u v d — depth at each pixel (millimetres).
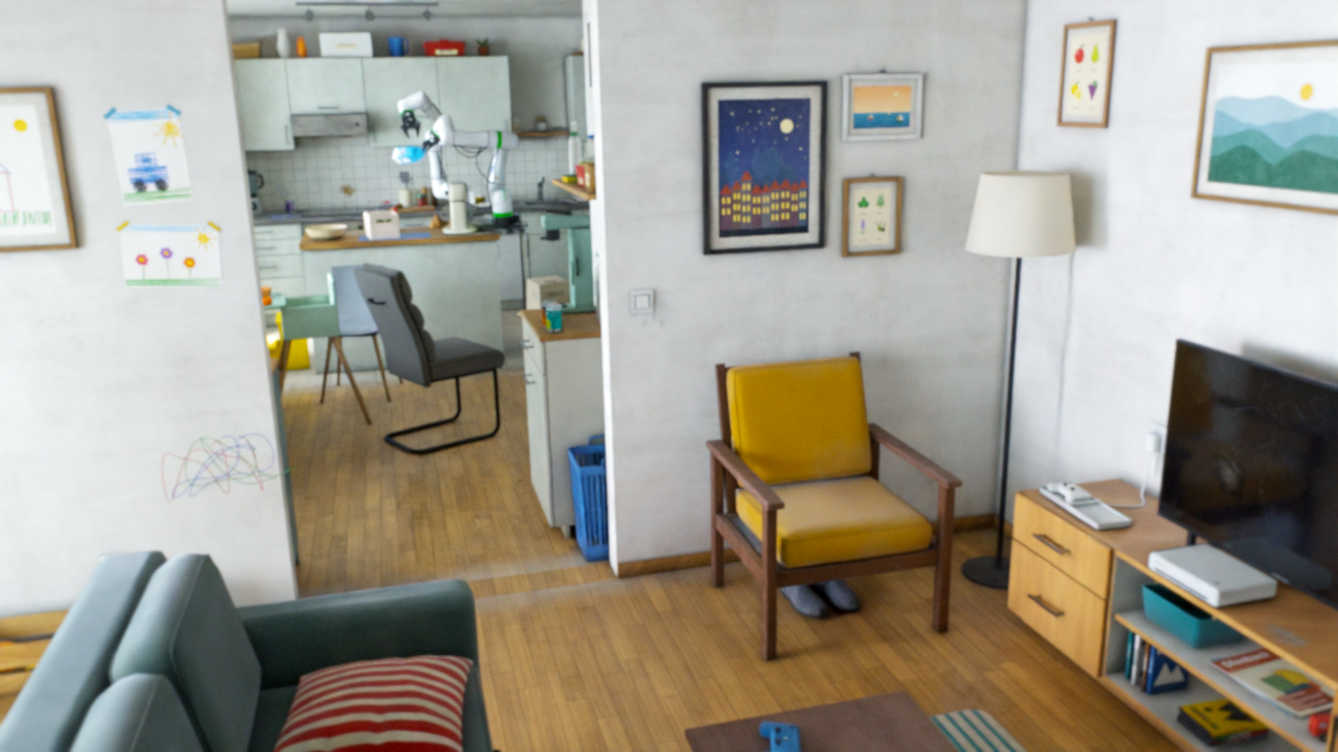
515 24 9340
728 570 4230
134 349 3516
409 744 2274
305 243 7137
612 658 3588
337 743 2264
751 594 4024
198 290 3523
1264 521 2857
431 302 7438
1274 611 2787
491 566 4306
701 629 3770
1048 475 4188
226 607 2447
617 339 3950
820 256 4084
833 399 3982
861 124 3987
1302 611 2784
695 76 3785
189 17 3320
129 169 3379
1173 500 3191
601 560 4332
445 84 8977
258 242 8679
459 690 2495
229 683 2292
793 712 2489
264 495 3747
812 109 3921
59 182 3331
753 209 3956
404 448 5726
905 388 4326
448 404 6583
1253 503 2889
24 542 3573
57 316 3430
